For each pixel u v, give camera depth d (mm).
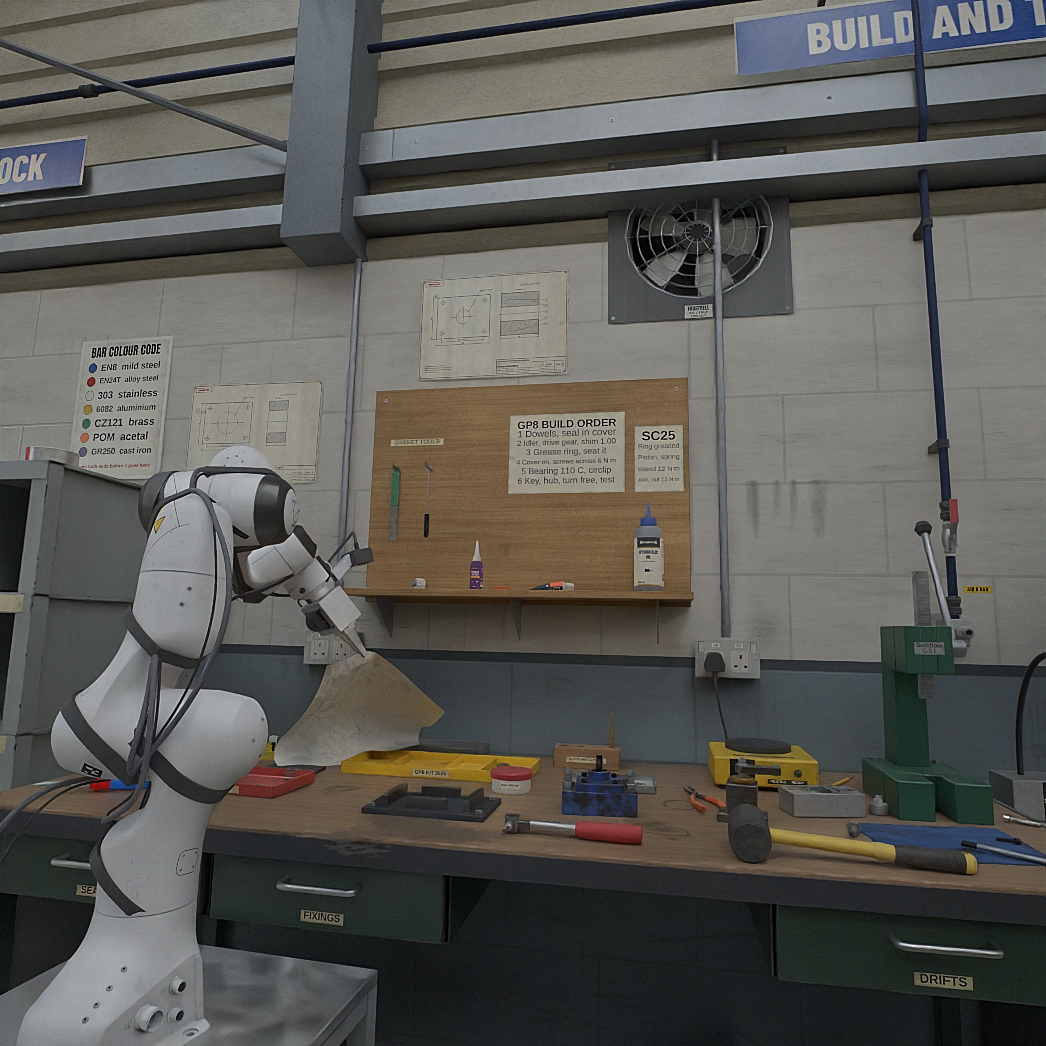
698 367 1825
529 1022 1664
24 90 2452
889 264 1774
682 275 2023
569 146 1928
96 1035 710
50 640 1501
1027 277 1706
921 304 1744
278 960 995
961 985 903
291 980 940
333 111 1966
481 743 1759
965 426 1682
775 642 1690
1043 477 1633
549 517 1816
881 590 1663
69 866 1123
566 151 1949
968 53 1825
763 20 1831
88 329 2208
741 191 1832
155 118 2321
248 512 993
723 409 1773
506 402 1885
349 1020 895
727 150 1908
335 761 1594
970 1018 1500
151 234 2106
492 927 1712
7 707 1413
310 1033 818
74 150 2201
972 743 1579
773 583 1711
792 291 1805
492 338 1941
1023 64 1711
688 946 1625
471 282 1979
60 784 840
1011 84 1709
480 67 2116
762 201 1856
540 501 1827
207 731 821
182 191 2164
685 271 1989
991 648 1601
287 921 1081
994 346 1697
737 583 1727
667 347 1849
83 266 2259
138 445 2099
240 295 2120
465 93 2112
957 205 1773
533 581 1799
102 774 836
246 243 2136
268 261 2130
